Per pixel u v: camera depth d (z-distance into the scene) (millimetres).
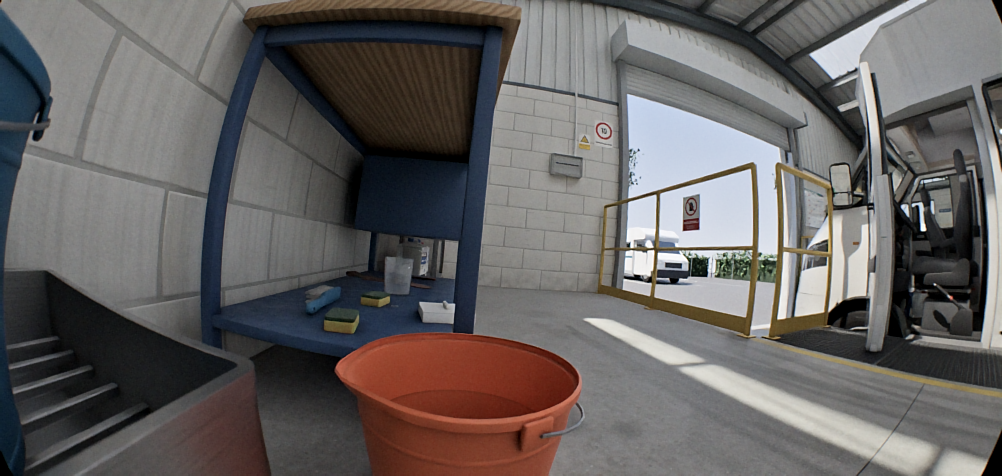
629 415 675
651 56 3508
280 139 824
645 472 435
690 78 3769
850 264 1400
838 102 4446
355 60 716
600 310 2327
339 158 1346
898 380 416
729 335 1460
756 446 433
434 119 1122
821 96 4508
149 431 63
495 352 497
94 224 223
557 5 3847
